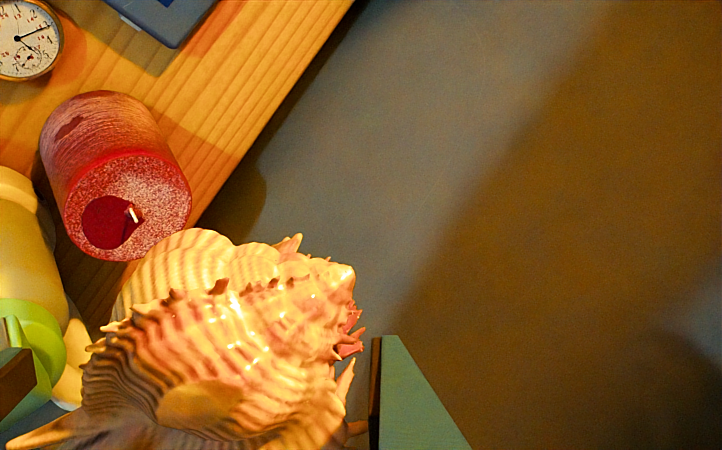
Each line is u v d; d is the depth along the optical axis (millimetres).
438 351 399
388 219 453
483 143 422
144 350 123
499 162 410
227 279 123
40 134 469
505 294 382
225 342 125
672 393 313
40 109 461
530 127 403
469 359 385
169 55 476
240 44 492
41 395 368
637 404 322
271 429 134
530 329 367
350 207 479
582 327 349
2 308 381
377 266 447
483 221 405
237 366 123
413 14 494
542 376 355
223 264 136
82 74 459
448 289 407
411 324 417
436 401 122
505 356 371
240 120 524
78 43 448
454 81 451
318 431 137
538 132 399
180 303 123
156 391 127
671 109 352
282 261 138
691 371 311
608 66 382
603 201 361
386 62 498
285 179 532
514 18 435
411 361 139
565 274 363
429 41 476
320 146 517
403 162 459
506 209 398
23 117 459
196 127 513
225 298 126
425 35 481
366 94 502
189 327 122
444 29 471
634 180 354
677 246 331
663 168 346
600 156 370
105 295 559
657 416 315
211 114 512
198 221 590
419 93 468
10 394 148
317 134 524
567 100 393
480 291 393
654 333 326
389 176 464
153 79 480
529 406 355
